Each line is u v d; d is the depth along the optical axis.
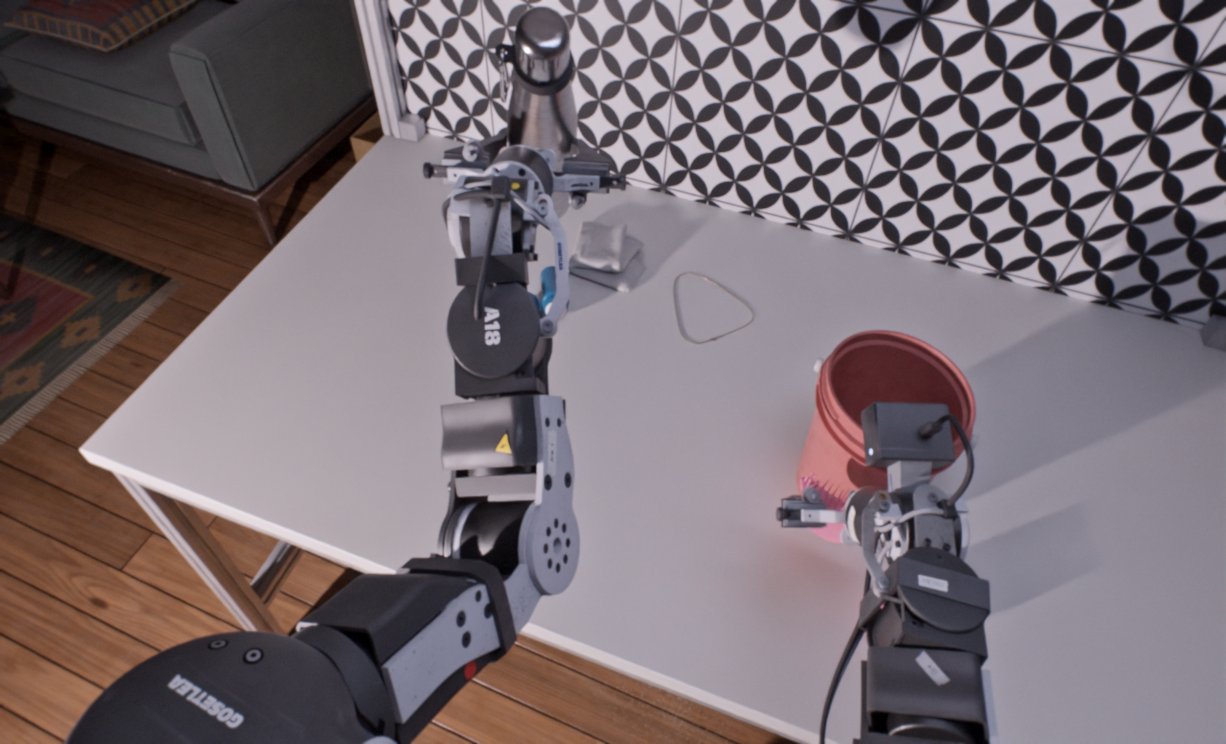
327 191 2.474
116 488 1.699
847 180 1.197
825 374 0.814
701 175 1.285
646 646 0.794
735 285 1.184
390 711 0.327
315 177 2.523
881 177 1.173
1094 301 1.194
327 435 0.955
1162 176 1.028
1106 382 1.082
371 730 0.322
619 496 0.916
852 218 1.242
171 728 0.263
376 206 1.275
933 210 1.181
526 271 0.490
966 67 1.018
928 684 0.440
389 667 0.332
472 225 0.466
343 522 0.874
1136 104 0.978
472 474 0.467
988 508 0.929
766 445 0.978
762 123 1.179
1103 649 0.816
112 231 2.289
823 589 0.847
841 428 0.772
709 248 1.242
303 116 2.195
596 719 1.419
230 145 1.985
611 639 0.797
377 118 2.355
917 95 1.067
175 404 0.977
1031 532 0.909
